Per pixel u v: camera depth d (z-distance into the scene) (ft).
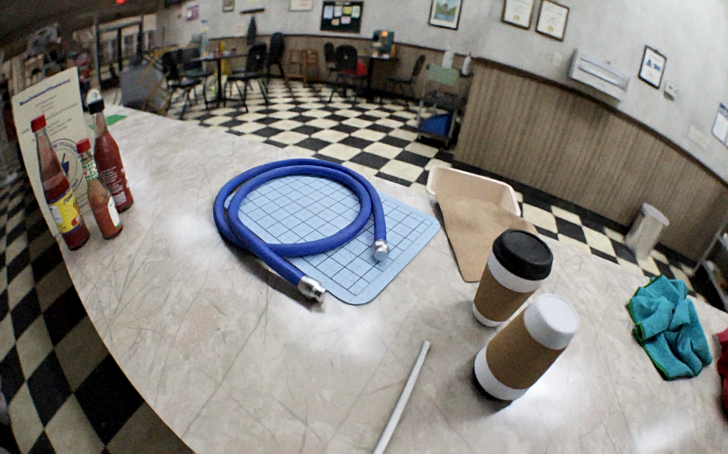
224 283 0.937
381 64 15.163
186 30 18.969
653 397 0.623
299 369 0.735
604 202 6.680
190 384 0.598
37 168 0.641
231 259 1.040
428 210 1.549
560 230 6.398
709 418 0.392
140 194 1.273
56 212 0.668
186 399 0.556
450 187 4.341
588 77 5.110
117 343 0.596
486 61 6.314
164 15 18.941
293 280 0.938
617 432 0.546
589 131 6.026
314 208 1.398
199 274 0.941
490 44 6.076
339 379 0.732
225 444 0.491
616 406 0.636
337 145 8.605
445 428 0.634
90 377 1.807
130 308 0.722
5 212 2.858
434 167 4.159
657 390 0.645
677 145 4.747
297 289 0.985
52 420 0.912
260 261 1.063
